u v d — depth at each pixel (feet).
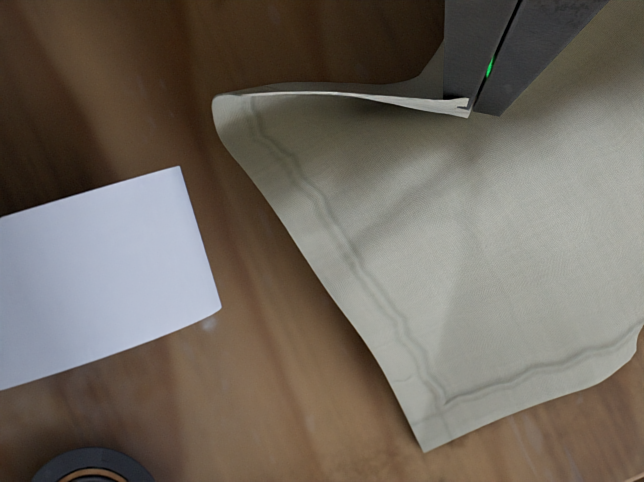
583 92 1.417
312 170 1.383
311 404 1.503
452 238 1.380
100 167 1.503
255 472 1.503
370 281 1.388
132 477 1.479
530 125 1.399
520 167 1.384
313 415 1.503
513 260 1.406
